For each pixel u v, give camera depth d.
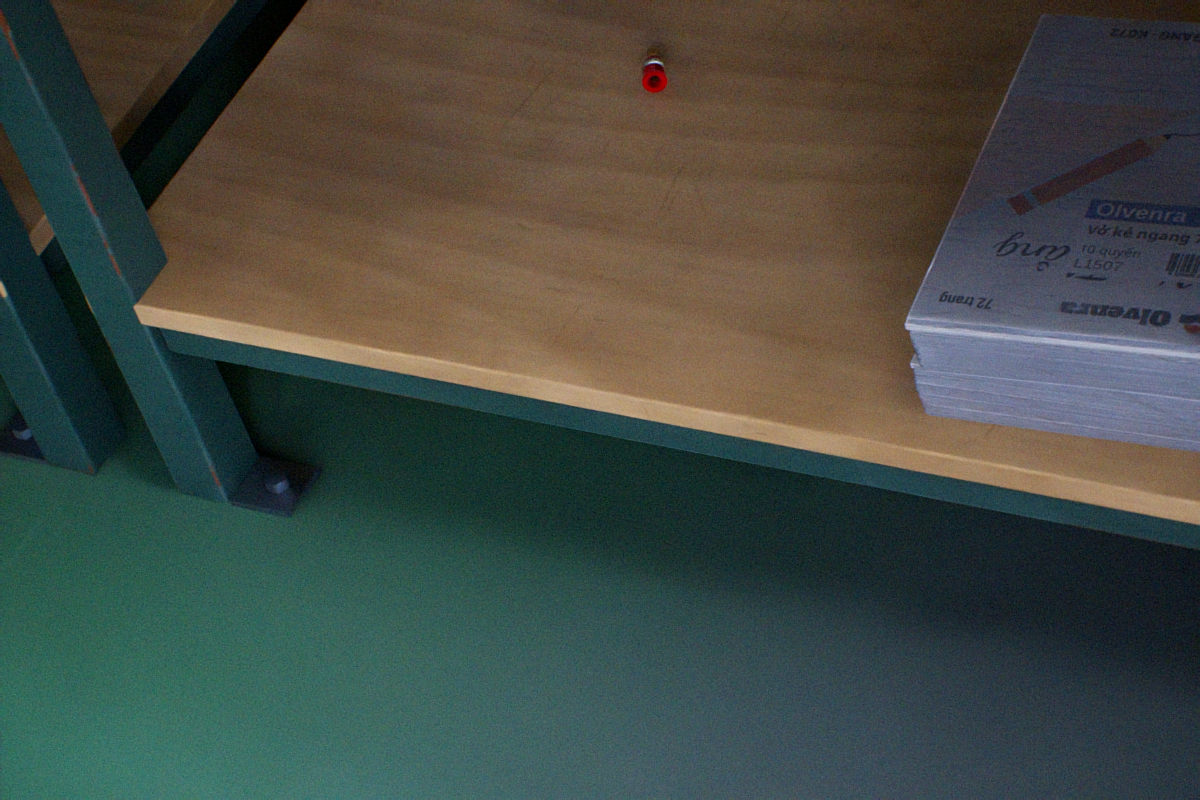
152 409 2.193
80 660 2.173
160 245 2.126
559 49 2.186
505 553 2.147
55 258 2.225
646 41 2.170
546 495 2.173
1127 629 1.986
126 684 2.149
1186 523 1.828
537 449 2.203
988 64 2.077
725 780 1.982
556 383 1.978
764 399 1.928
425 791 2.030
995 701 1.974
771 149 2.071
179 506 2.247
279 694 2.112
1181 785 1.902
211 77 2.554
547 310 2.021
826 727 1.990
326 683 2.109
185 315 2.099
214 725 2.107
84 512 2.265
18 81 1.999
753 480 2.139
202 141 2.209
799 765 1.976
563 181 2.097
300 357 2.090
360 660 2.115
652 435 1.986
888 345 1.934
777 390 1.930
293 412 2.282
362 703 2.090
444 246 2.082
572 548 2.136
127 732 2.121
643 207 2.063
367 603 2.146
